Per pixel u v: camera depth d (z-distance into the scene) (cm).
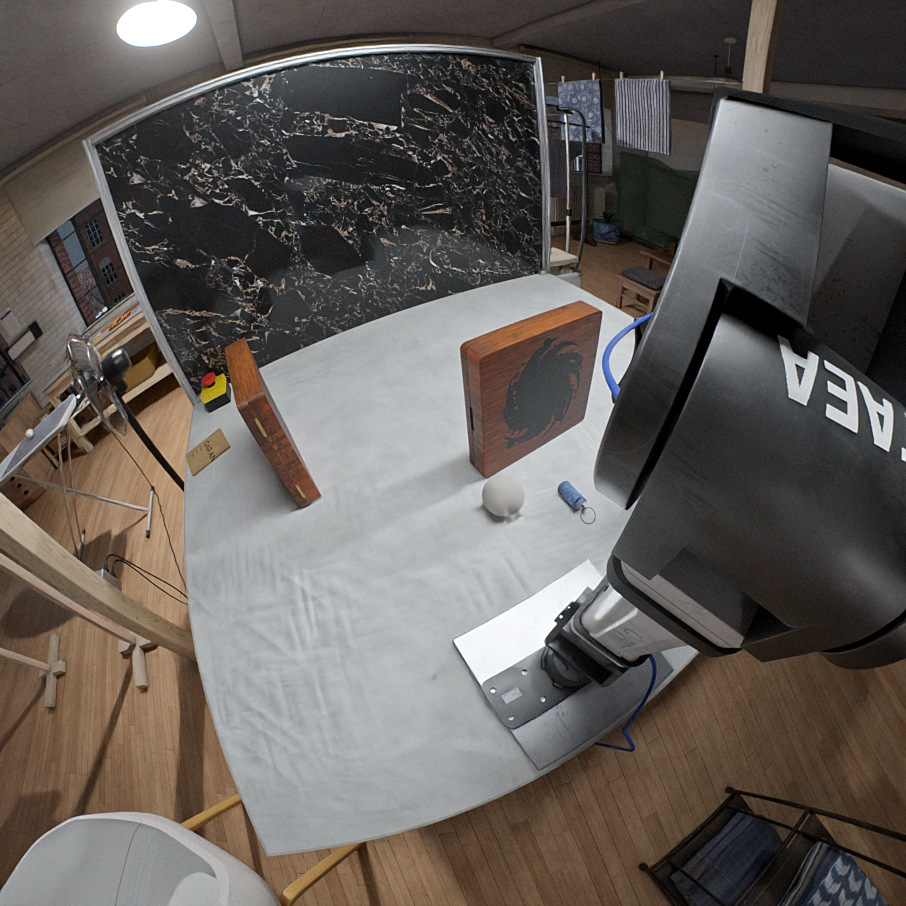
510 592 42.9
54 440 195.1
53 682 69.7
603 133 126.1
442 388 71.0
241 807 59.6
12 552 33.2
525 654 35.7
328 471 59.2
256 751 27.8
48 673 70.8
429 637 39.8
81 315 194.7
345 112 51.1
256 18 76.1
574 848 50.5
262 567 47.4
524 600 40.3
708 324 5.2
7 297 110.6
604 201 381.5
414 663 37.6
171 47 65.8
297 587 45.2
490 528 49.5
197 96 30.5
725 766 56.1
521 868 47.7
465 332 85.0
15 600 99.3
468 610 41.8
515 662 35.2
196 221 52.3
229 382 83.4
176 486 170.6
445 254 90.9
